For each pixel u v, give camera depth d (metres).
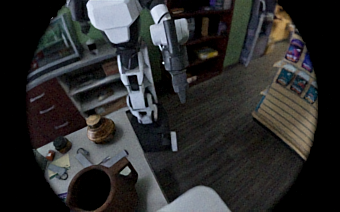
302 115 1.049
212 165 1.255
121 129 0.544
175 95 2.072
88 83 1.322
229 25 1.812
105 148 0.482
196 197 0.185
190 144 1.439
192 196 0.187
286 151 1.266
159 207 0.337
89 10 0.582
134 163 0.436
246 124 1.581
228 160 1.277
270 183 1.062
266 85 2.132
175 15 1.349
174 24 0.355
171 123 1.668
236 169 1.203
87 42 1.256
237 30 2.052
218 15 1.920
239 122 1.612
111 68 1.397
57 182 0.380
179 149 1.404
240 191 1.056
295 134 1.159
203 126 1.605
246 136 1.459
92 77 1.365
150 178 0.397
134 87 1.022
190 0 1.640
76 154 0.464
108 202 0.211
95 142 0.454
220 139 1.459
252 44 2.245
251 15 2.026
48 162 0.434
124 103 1.741
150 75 1.636
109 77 1.412
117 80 1.806
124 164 0.270
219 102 1.896
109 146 0.487
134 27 0.701
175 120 1.700
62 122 1.323
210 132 1.536
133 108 1.073
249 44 2.288
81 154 0.454
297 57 0.864
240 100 1.900
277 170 1.138
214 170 1.217
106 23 0.631
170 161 1.314
